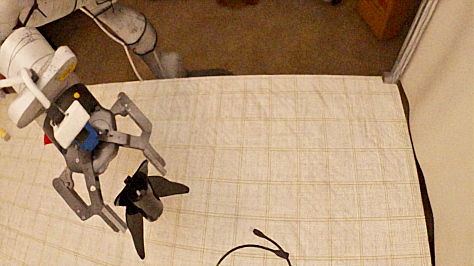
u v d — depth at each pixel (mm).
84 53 2100
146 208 275
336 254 412
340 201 452
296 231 447
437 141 380
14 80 202
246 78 623
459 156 327
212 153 553
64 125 202
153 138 601
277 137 539
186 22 1952
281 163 512
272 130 548
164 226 501
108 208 283
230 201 499
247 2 1895
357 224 426
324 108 545
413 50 445
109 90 707
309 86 578
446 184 358
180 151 571
